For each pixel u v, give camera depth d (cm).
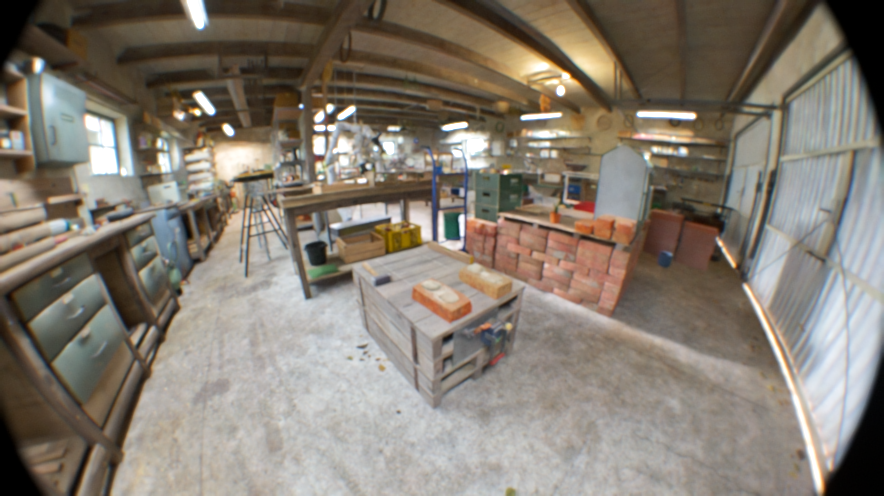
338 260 221.2
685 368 90.7
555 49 143.1
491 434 81.1
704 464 44.5
